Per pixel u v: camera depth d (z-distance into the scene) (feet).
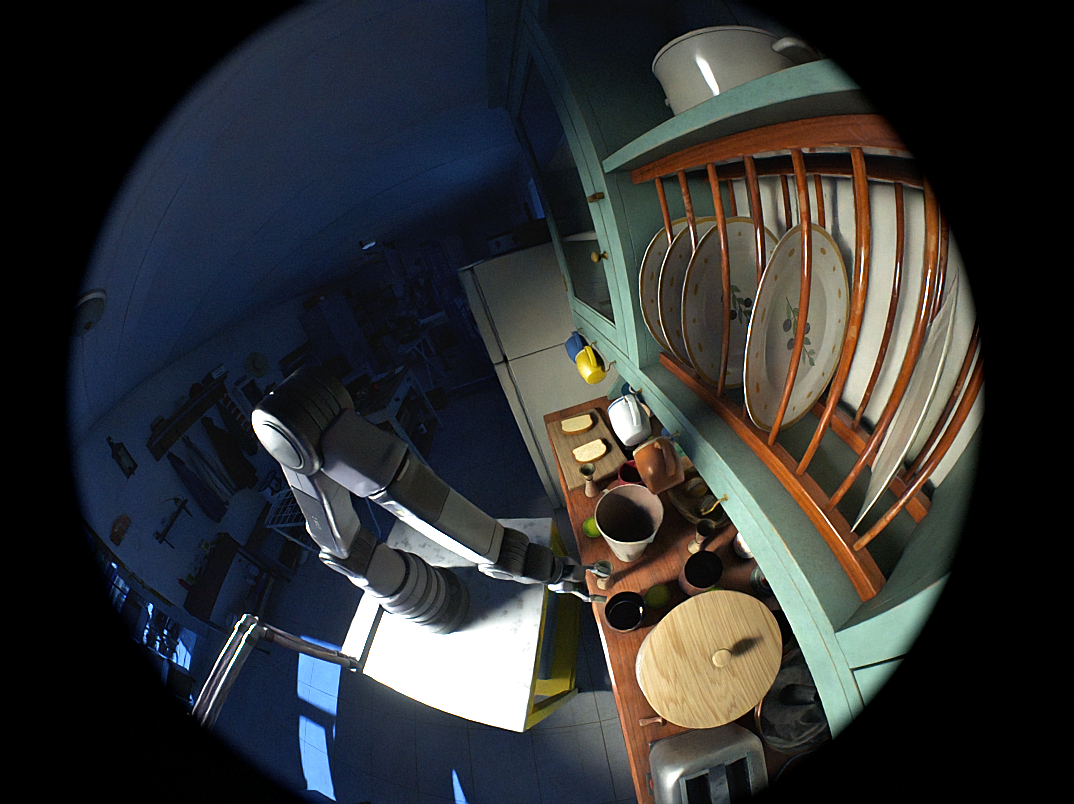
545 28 0.414
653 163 0.727
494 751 1.645
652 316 1.243
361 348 13.186
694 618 0.853
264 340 7.797
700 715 0.425
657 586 1.416
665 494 2.158
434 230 12.969
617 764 1.132
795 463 0.606
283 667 2.590
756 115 0.199
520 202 8.468
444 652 1.460
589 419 3.197
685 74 0.295
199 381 4.455
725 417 0.960
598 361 2.338
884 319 0.361
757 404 0.703
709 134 0.375
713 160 0.462
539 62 0.664
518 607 1.718
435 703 1.066
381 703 2.372
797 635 0.321
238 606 3.245
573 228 2.349
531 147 1.742
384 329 16.173
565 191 2.129
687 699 0.523
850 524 0.371
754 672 0.466
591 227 2.350
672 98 0.428
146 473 1.940
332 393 0.650
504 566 0.901
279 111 0.747
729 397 0.982
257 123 0.676
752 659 0.526
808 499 0.499
